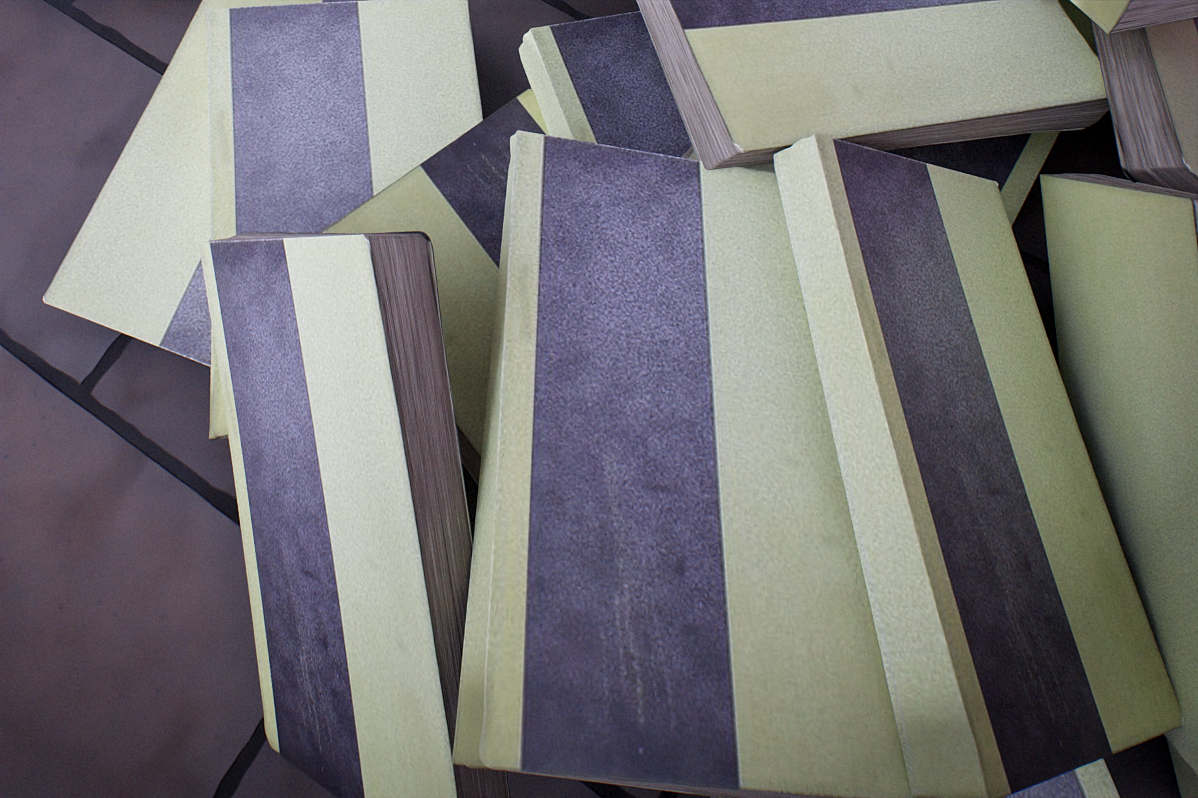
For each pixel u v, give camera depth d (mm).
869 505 264
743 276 308
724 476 273
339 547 286
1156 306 288
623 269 301
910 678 245
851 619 258
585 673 239
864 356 276
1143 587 306
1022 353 324
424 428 263
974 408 294
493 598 244
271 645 322
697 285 303
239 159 388
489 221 367
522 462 264
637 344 289
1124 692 275
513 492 259
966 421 289
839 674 250
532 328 285
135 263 382
